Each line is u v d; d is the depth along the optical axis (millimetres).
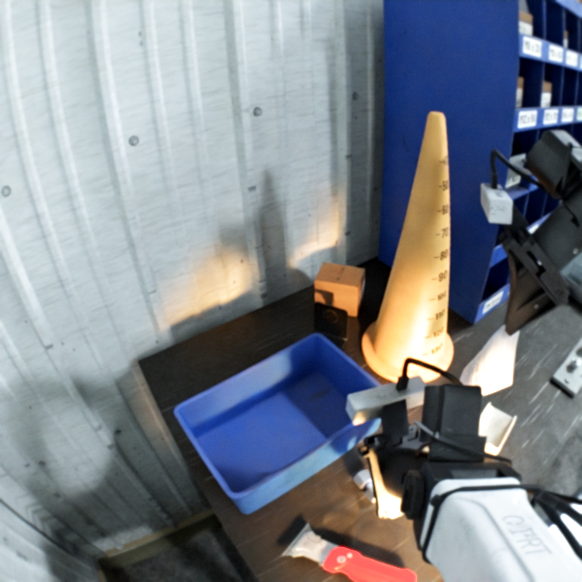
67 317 662
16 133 464
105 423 824
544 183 388
